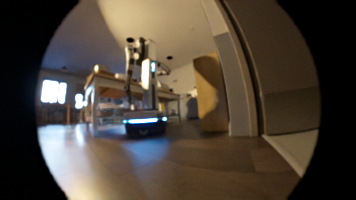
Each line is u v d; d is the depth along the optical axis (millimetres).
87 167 254
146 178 245
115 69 4166
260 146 357
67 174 170
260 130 513
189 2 1557
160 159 387
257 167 218
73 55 2334
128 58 932
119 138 830
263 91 480
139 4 1473
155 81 1148
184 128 1338
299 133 323
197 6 1661
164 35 2604
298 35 287
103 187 174
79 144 524
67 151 351
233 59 652
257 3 424
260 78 490
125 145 603
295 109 354
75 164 249
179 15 1924
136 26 2095
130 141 720
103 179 209
